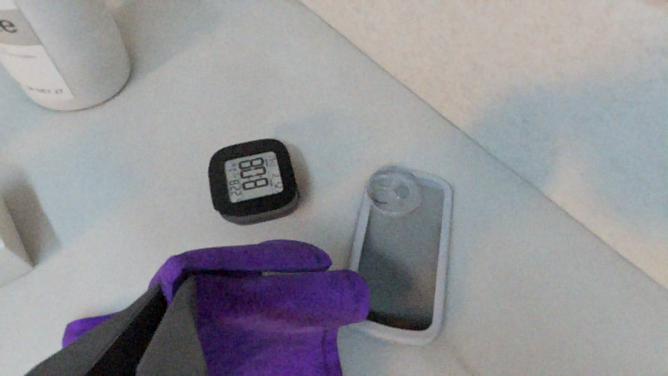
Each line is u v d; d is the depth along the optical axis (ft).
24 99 1.622
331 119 1.635
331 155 1.551
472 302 1.302
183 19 1.876
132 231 1.374
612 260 1.389
